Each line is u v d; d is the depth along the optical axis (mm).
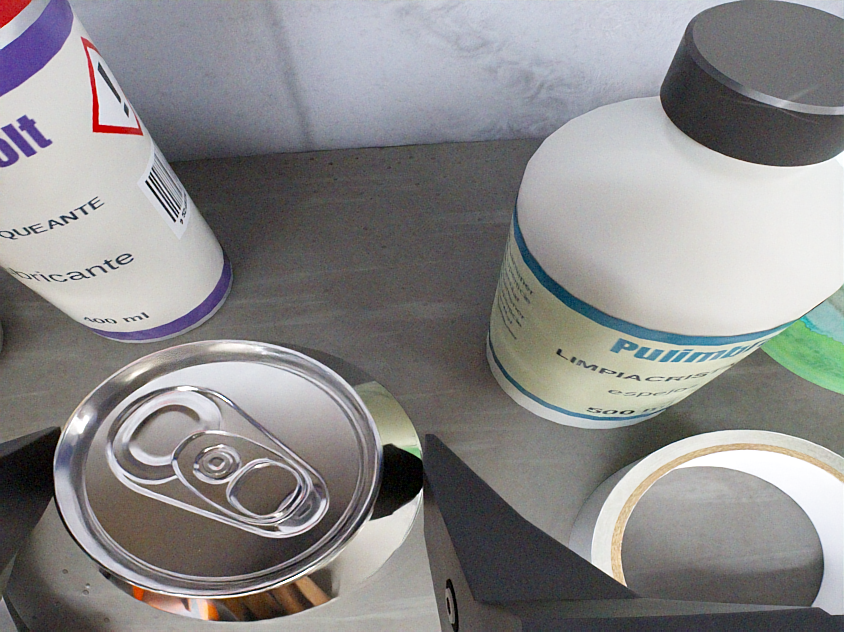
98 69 152
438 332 256
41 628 202
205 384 118
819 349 202
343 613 205
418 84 276
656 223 122
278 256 275
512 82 278
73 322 261
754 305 125
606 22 246
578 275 133
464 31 247
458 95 284
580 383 184
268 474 110
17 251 176
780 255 121
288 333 257
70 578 211
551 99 290
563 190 134
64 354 254
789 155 102
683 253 122
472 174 294
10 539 106
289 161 301
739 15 102
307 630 203
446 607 88
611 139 130
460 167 297
